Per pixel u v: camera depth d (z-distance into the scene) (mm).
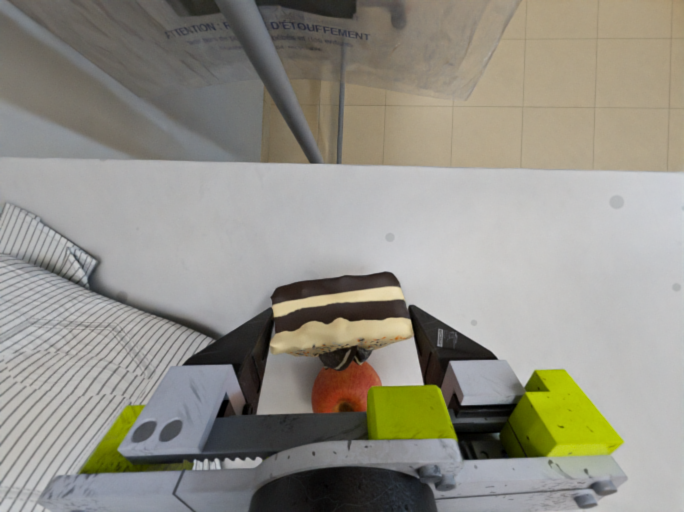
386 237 260
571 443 72
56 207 281
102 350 221
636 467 244
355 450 65
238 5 222
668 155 1093
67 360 211
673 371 243
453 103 1147
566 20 1124
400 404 76
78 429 200
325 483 61
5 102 336
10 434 188
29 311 219
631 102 1104
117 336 229
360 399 205
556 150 1119
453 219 256
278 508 60
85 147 432
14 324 211
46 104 378
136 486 70
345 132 1172
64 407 201
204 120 736
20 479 189
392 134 1160
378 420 72
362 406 204
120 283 275
